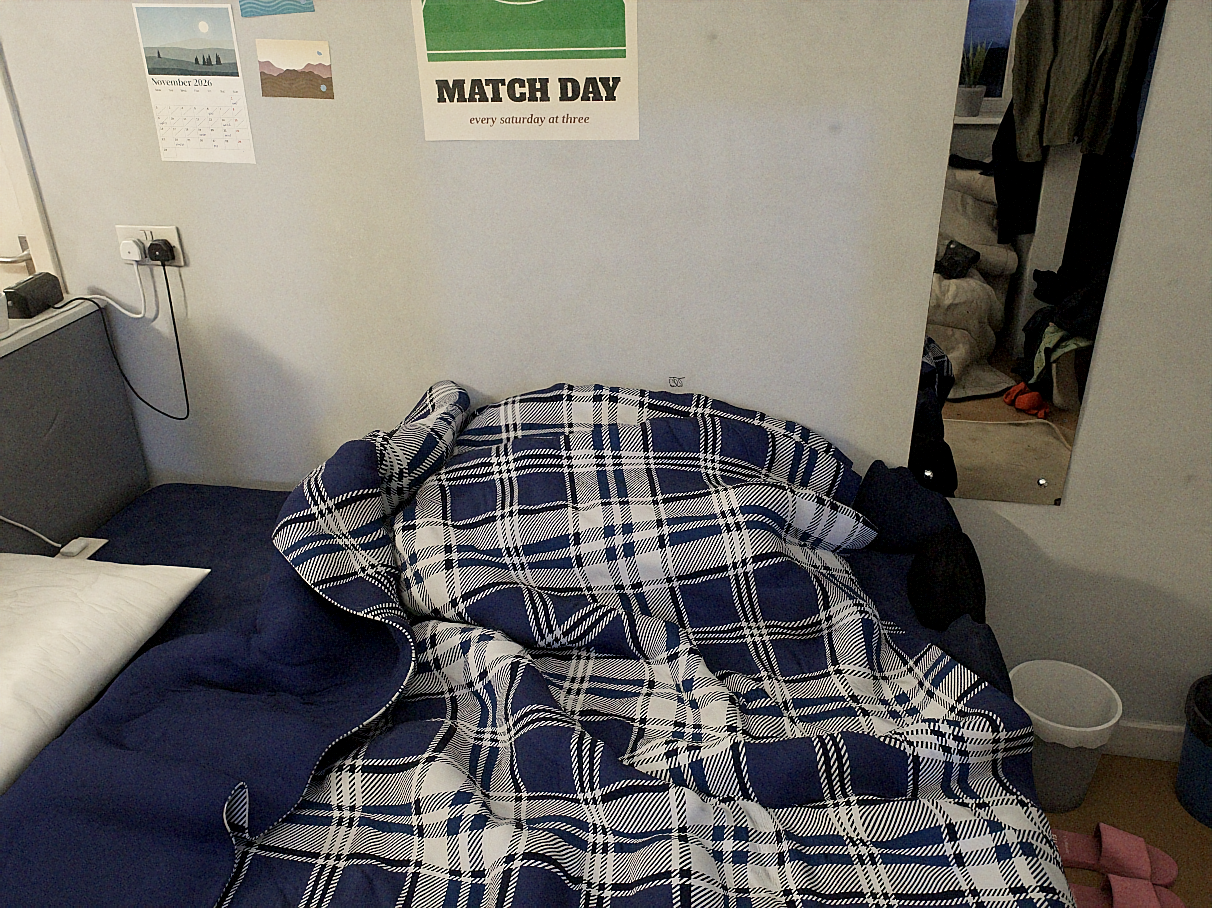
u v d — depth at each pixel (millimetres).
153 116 2017
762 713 1529
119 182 2099
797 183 1828
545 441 1838
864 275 1879
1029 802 1378
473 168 1935
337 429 2269
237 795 1292
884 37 1693
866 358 1950
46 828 1308
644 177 1878
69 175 2115
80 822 1306
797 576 1651
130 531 2131
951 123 1732
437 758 1378
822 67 1733
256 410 2289
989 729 1405
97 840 1292
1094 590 2076
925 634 1756
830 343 1951
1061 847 1971
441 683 1616
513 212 1959
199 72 1957
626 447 1827
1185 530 1978
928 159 1765
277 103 1954
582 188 1910
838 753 1348
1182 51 1617
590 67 1808
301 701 1523
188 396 2309
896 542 1982
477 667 1571
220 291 2168
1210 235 1730
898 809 1315
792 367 1988
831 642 1650
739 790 1371
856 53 1712
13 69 2032
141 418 2364
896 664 1648
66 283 2237
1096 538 2023
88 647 1599
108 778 1305
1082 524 2016
